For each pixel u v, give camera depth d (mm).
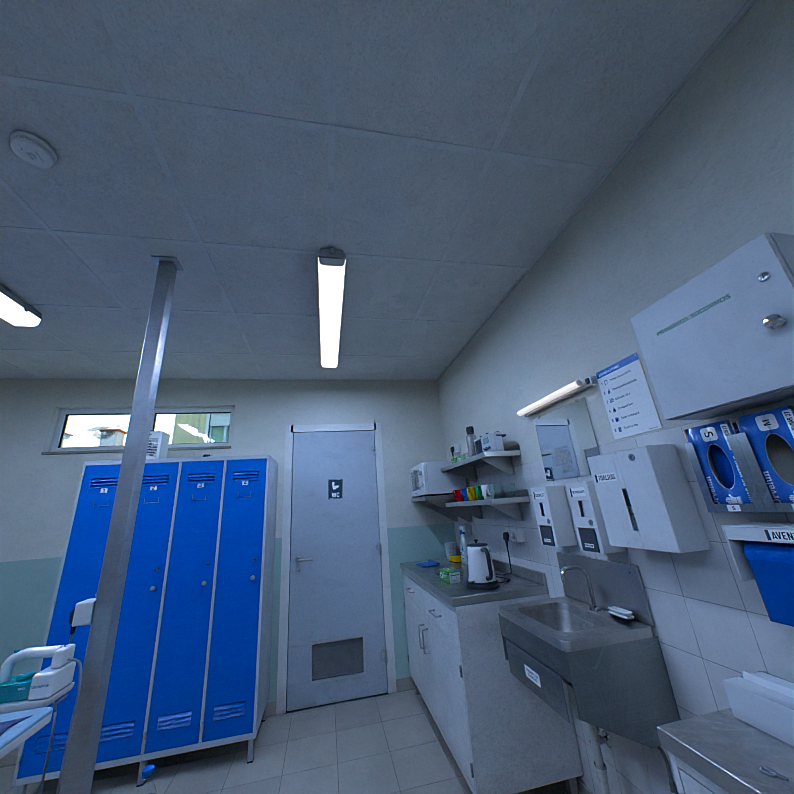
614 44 992
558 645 1159
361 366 3082
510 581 1945
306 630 2618
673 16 942
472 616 1682
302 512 2890
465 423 2845
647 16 939
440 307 2251
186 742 1921
